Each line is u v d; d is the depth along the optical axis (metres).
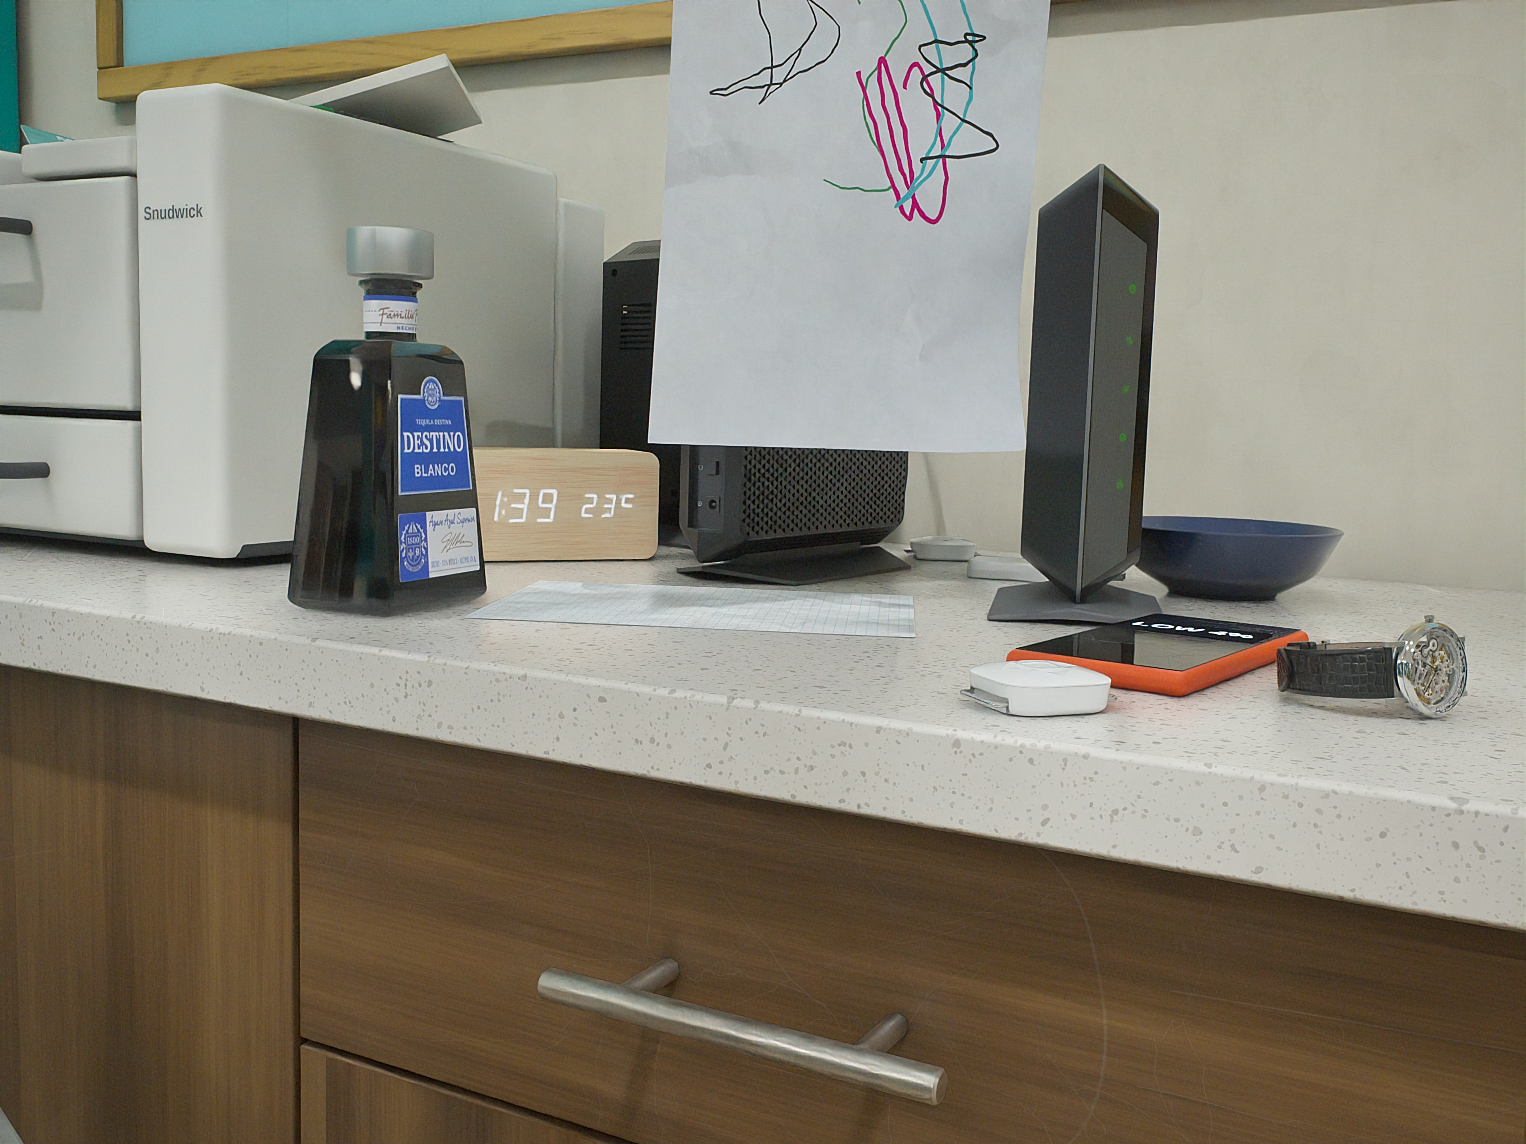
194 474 0.834
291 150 0.850
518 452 0.911
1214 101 0.995
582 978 0.545
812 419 0.706
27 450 0.900
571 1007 0.598
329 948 0.661
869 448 0.725
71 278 0.867
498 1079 0.620
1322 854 0.425
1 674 0.758
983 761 0.473
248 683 0.632
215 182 0.809
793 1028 0.548
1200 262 1.009
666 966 0.565
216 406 0.823
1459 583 0.948
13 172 1.073
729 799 0.553
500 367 1.032
